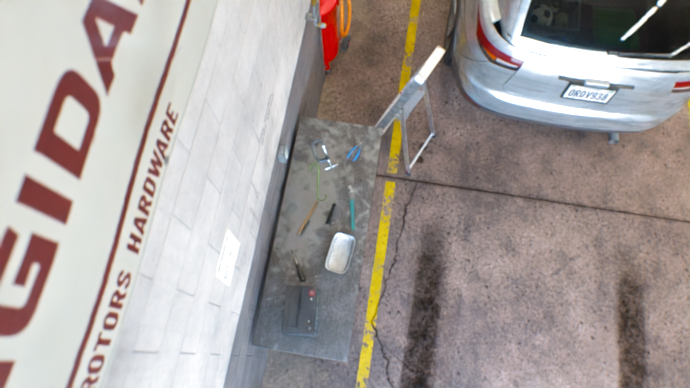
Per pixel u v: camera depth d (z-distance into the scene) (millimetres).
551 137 4220
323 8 3703
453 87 4371
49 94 853
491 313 3745
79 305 1032
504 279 3828
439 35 4546
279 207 3199
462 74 3679
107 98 1031
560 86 3308
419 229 3953
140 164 1219
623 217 3994
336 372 3604
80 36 913
